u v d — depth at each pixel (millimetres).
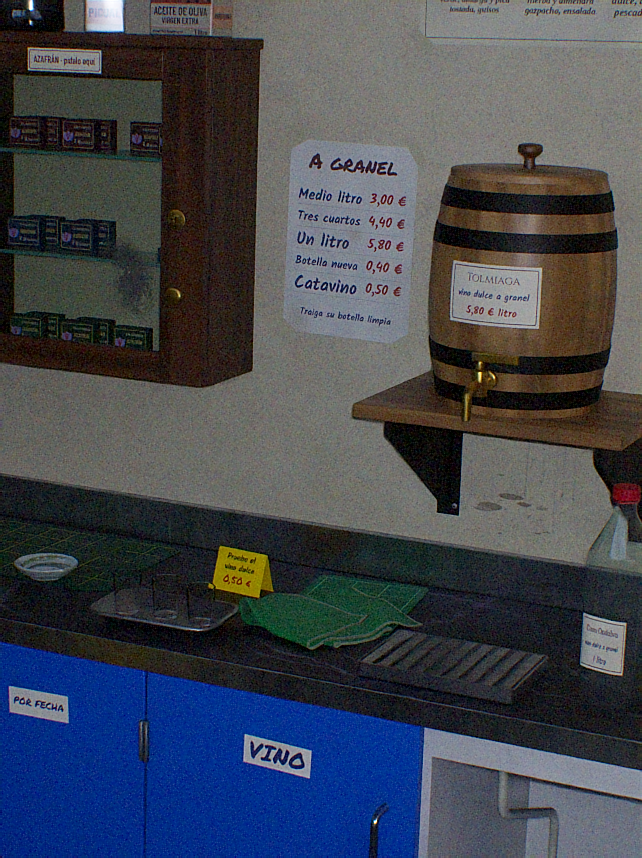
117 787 2560
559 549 2713
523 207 2356
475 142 2650
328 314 2800
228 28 2713
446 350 2447
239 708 2449
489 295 2381
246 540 2919
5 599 2668
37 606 2642
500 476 2731
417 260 2723
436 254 2458
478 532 2764
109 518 3023
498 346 2394
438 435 2685
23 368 3061
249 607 2621
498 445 2723
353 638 2535
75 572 2800
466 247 2393
